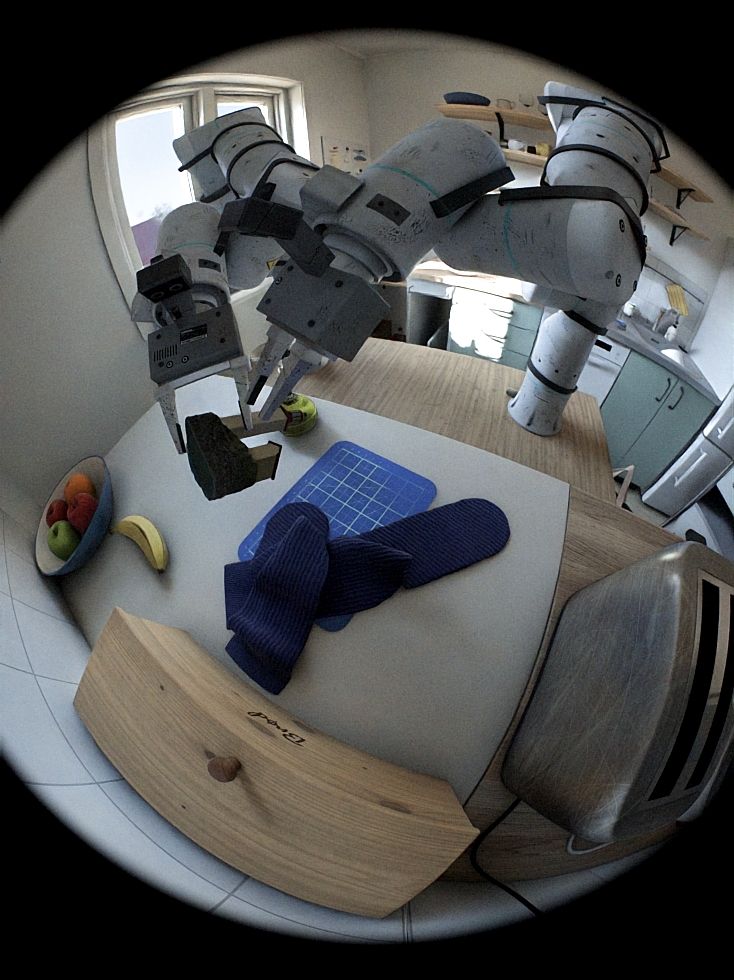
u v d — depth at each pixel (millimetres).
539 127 350
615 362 904
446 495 380
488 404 697
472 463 409
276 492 392
